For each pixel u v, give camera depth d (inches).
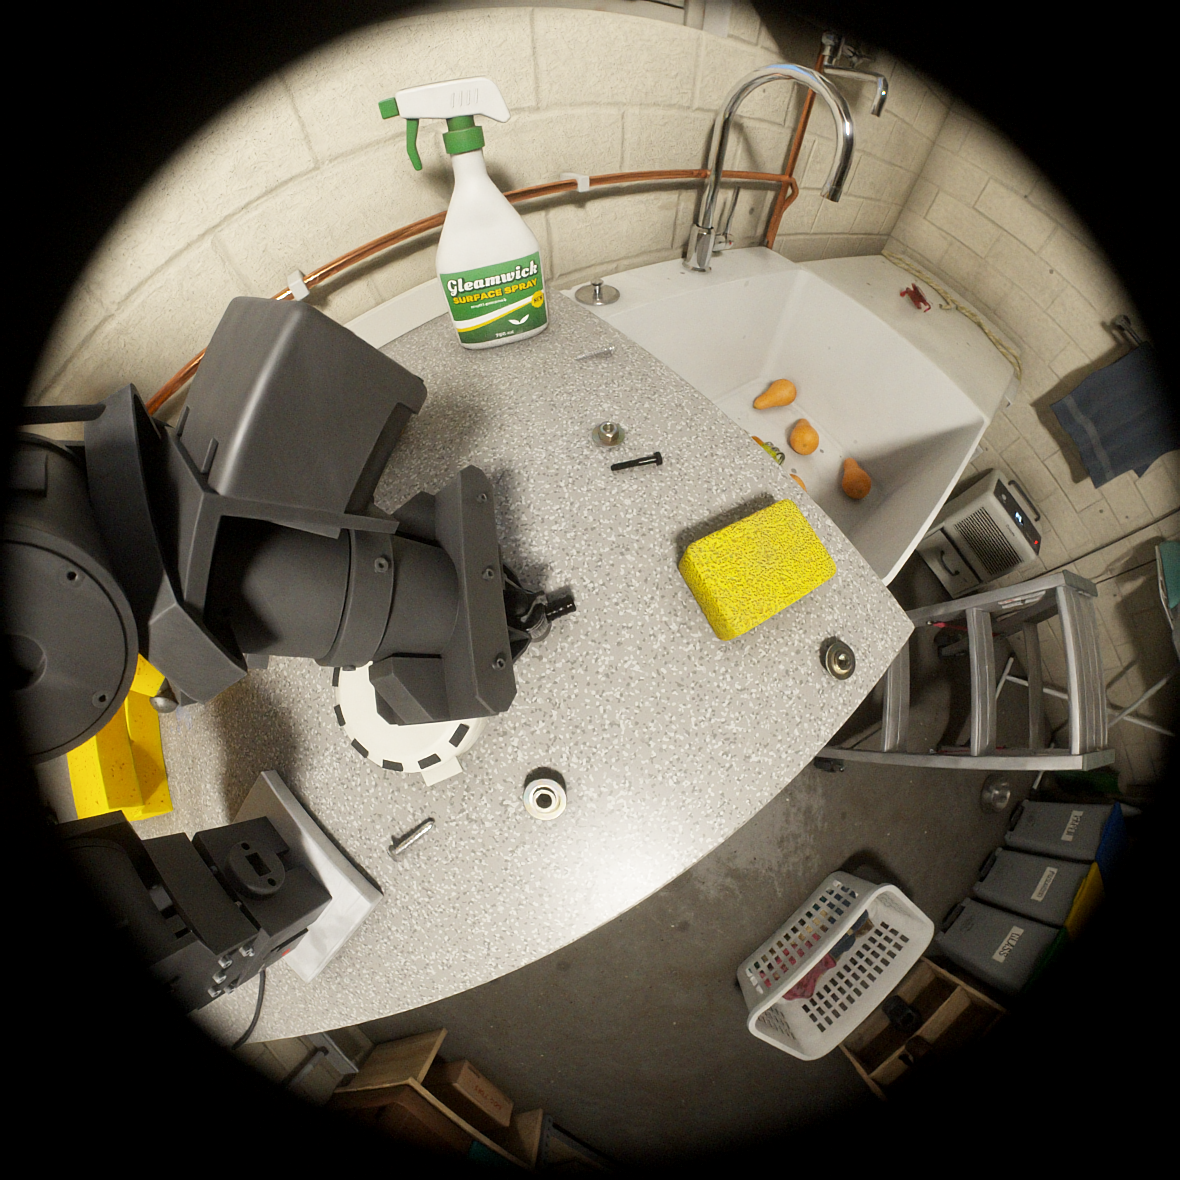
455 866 7.57
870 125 12.14
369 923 6.68
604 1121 18.49
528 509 11.01
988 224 16.61
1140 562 17.18
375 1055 19.87
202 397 2.32
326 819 7.73
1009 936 17.23
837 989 26.53
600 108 8.94
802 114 10.36
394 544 5.28
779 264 20.75
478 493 6.31
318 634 4.06
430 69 4.82
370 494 4.28
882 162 16.30
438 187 9.60
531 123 8.65
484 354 13.65
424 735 7.56
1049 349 19.48
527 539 10.68
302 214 7.24
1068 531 27.21
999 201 13.55
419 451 11.87
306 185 6.40
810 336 24.82
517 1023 26.65
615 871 7.64
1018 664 42.07
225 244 6.04
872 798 37.11
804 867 34.56
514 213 8.92
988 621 24.23
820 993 26.66
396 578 4.98
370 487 4.16
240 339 2.16
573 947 31.66
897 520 17.45
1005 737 37.87
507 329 12.99
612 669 9.45
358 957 6.17
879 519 21.99
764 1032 19.48
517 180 11.05
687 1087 21.35
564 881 7.53
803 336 25.38
